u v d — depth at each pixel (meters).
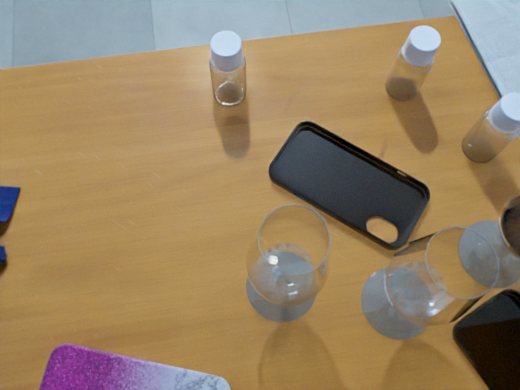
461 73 0.551
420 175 0.507
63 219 0.485
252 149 0.514
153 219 0.486
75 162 0.506
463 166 0.511
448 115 0.532
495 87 0.543
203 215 0.489
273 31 1.689
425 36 0.467
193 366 0.440
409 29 0.570
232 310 0.457
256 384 0.435
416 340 0.450
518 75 0.541
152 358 0.441
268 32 1.687
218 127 0.523
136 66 0.547
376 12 1.723
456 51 0.561
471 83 0.546
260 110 0.530
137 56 0.552
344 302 0.461
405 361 0.444
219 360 0.442
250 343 0.447
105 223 0.484
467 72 0.551
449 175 0.508
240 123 0.525
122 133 0.518
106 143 0.514
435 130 0.525
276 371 0.439
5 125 0.519
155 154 0.511
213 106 0.531
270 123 0.525
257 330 0.451
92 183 0.498
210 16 1.706
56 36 1.668
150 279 0.466
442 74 0.550
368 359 0.444
